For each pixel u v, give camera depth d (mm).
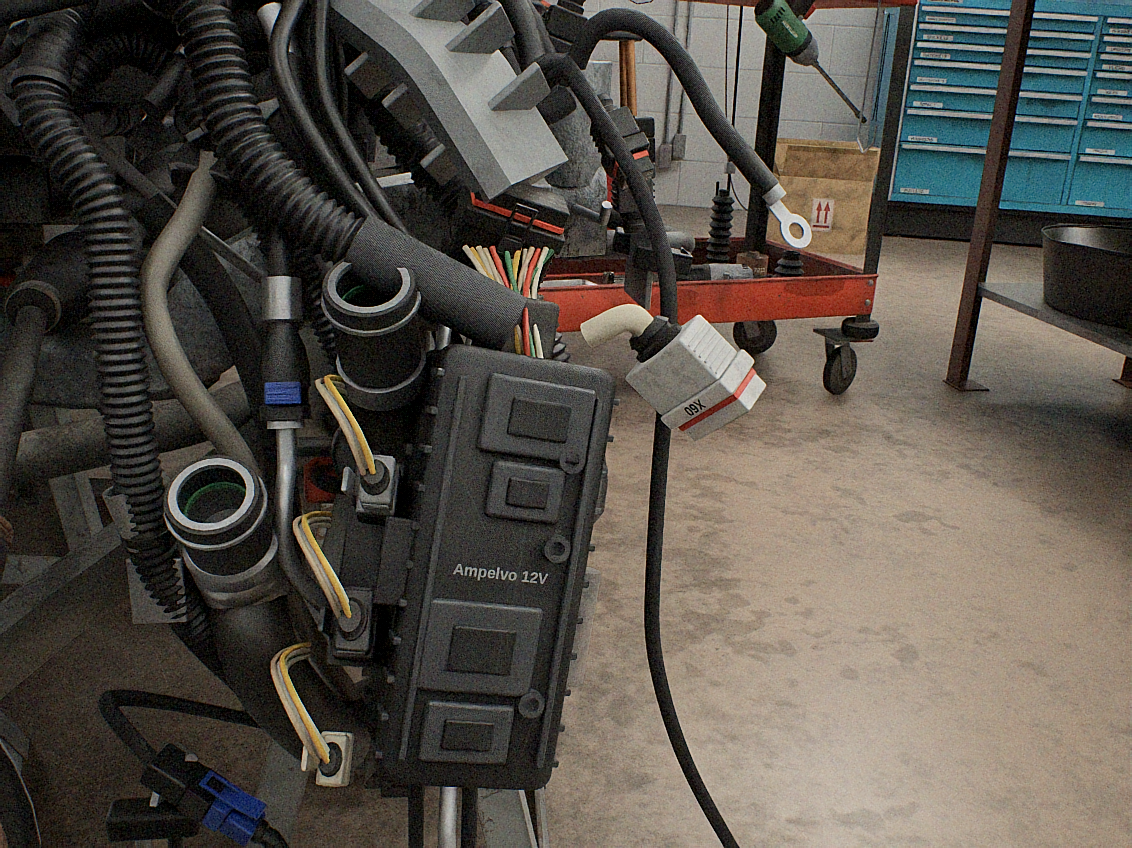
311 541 386
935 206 4097
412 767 400
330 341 438
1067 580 1355
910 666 1138
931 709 1061
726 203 2189
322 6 428
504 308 407
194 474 391
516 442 399
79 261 601
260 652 423
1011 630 1223
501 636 401
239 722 487
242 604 420
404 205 623
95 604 499
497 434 397
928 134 3996
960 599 1291
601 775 937
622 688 1070
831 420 1930
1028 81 3896
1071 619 1256
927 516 1531
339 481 658
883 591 1301
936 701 1076
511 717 407
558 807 894
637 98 4592
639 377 451
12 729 907
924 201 4078
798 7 1682
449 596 400
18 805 269
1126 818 914
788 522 1485
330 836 845
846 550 1407
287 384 408
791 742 998
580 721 1013
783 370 2234
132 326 384
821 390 2109
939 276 3403
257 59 627
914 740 1010
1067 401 2129
